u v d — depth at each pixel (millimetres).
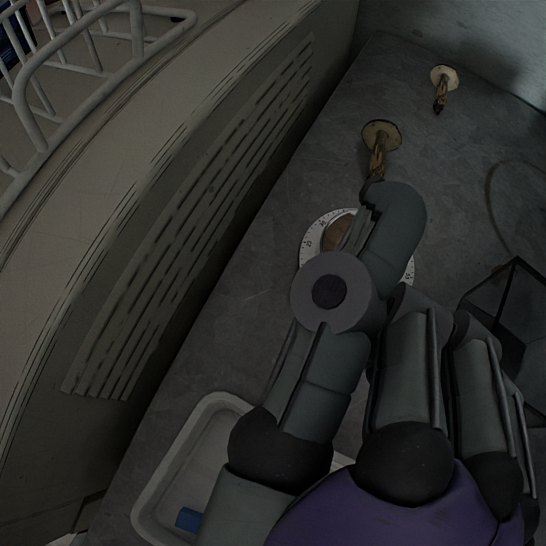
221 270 321
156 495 183
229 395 203
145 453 206
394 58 358
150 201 161
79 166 156
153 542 164
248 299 248
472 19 304
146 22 208
